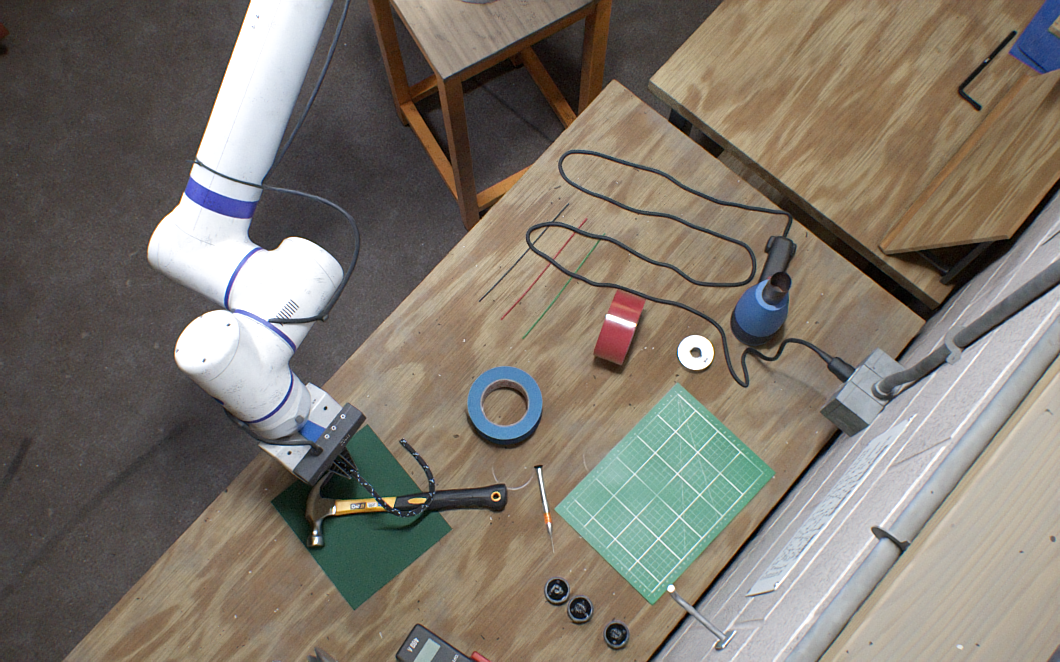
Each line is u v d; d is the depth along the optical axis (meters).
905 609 0.728
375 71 3.076
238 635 1.822
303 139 3.026
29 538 2.759
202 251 1.564
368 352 1.942
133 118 3.047
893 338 1.939
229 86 1.506
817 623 0.807
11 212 2.980
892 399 1.634
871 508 1.089
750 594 1.375
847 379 1.667
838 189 2.011
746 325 1.852
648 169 2.018
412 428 1.907
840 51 2.081
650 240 1.989
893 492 1.048
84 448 2.815
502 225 1.999
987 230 1.725
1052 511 0.743
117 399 2.847
